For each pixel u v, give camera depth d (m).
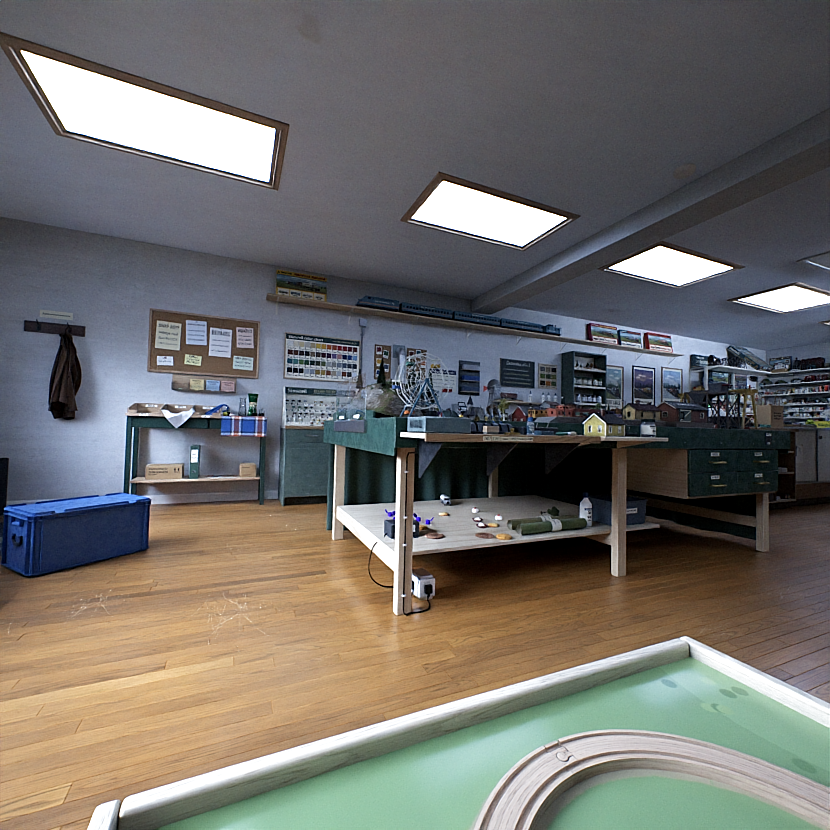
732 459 2.572
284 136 2.498
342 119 2.367
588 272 4.529
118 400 3.926
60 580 2.052
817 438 4.981
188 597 1.880
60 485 3.736
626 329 6.791
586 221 3.441
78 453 3.794
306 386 4.647
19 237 3.656
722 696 0.548
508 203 3.189
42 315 3.708
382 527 2.278
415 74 2.057
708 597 2.025
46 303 3.722
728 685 0.572
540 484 3.789
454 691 1.249
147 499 2.565
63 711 1.130
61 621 1.634
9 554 2.216
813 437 4.971
